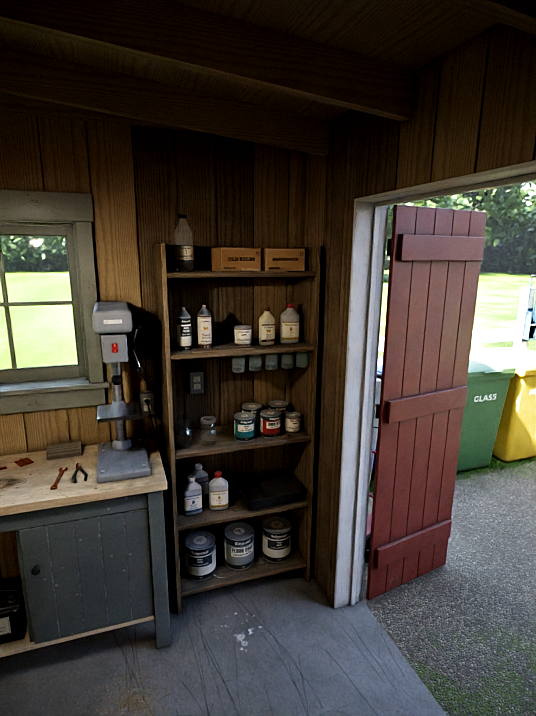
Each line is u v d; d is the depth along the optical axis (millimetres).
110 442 2205
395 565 2428
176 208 2146
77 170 1975
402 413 2167
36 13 1113
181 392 2360
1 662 2026
